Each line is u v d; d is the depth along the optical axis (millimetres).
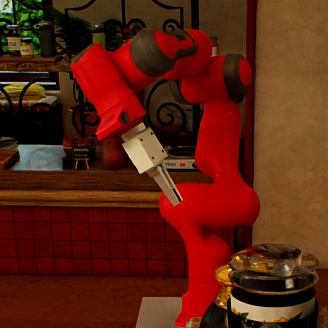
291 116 4563
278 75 4491
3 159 4815
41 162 4774
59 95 7662
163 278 4773
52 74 5045
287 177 4690
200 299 2221
